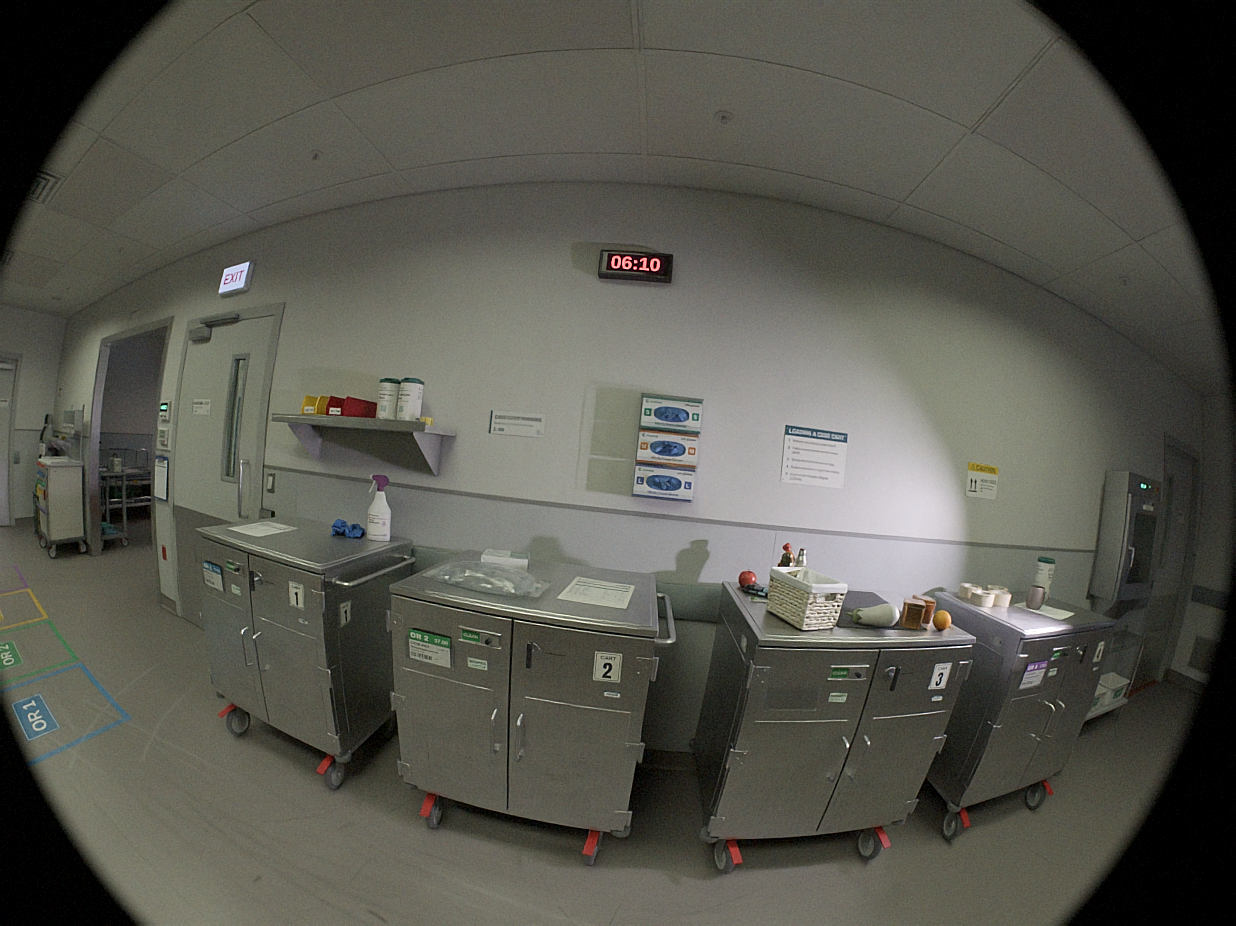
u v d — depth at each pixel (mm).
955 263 1653
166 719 1223
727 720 1293
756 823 1138
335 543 1586
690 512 1837
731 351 1800
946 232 1544
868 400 1741
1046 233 1146
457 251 1910
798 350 1769
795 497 1790
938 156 1079
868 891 943
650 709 1877
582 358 1864
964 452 1690
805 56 862
